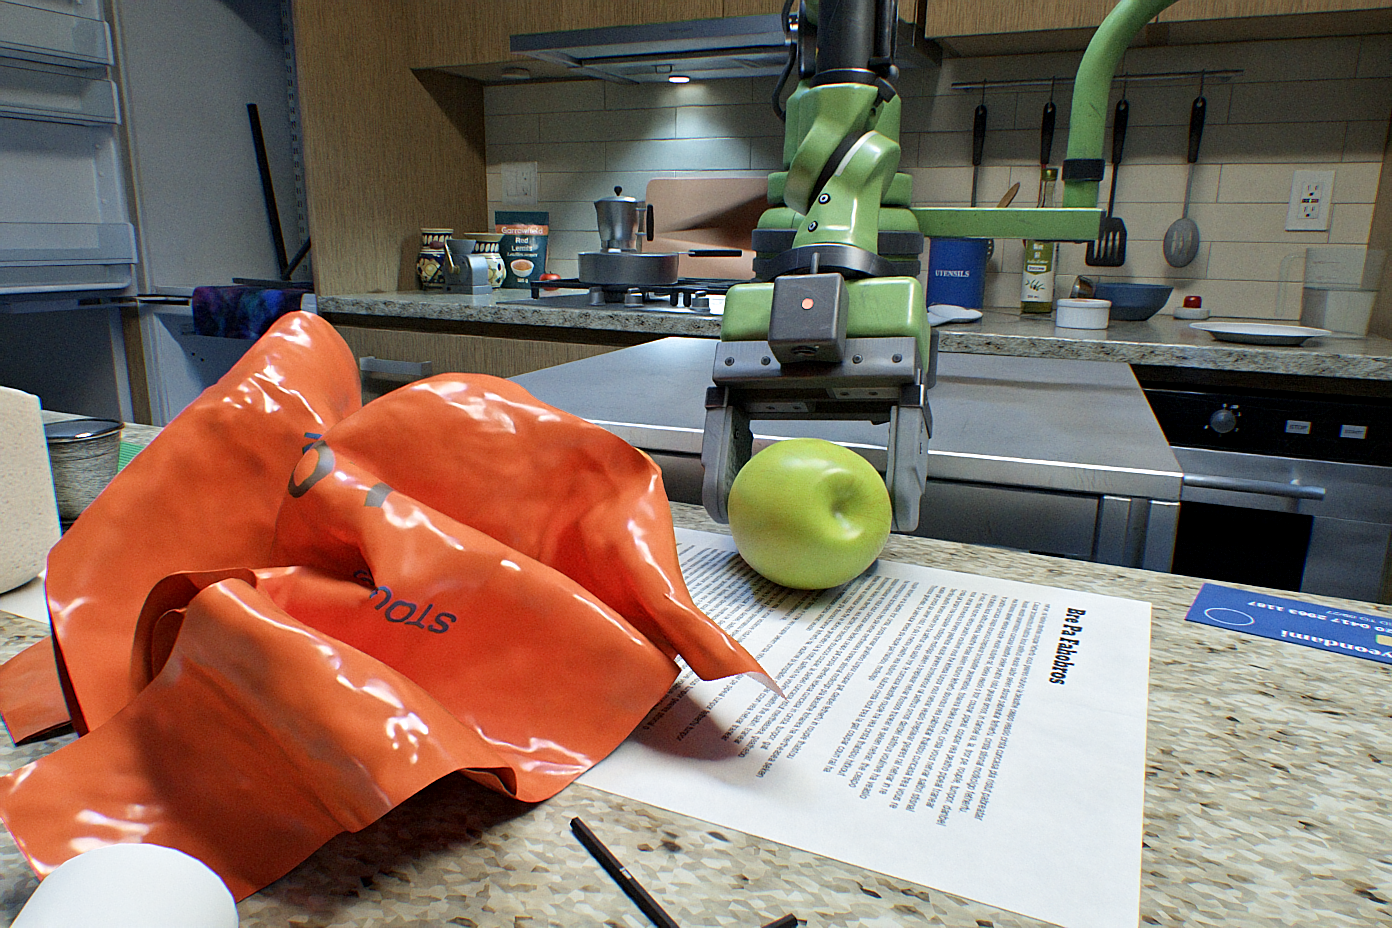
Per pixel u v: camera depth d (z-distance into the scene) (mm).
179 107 2518
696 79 2362
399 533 271
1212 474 1486
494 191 2682
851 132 483
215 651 219
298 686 213
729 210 2375
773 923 217
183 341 2607
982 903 229
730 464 450
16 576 399
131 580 296
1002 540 557
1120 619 400
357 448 301
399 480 307
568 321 1913
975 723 313
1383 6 1540
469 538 279
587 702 291
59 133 2190
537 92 2558
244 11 2658
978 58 2080
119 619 290
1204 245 1973
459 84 2540
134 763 237
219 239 2672
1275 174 1894
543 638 290
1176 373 1502
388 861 241
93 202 2279
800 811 264
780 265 460
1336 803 271
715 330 1780
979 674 348
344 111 2199
